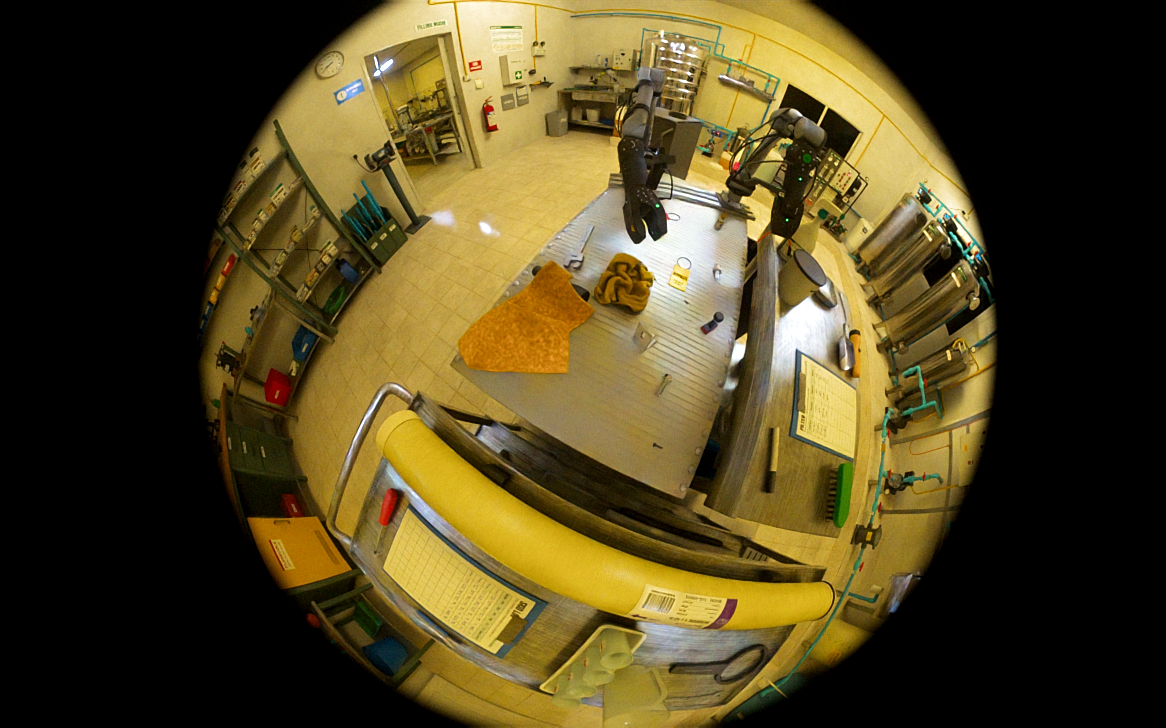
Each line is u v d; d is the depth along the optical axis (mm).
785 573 221
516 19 854
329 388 1084
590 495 577
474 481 249
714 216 761
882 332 1416
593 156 2545
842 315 516
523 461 638
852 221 2040
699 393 469
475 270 1582
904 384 867
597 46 1754
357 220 1275
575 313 527
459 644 135
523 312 504
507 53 1283
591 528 296
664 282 593
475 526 202
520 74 1618
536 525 229
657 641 181
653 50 1246
